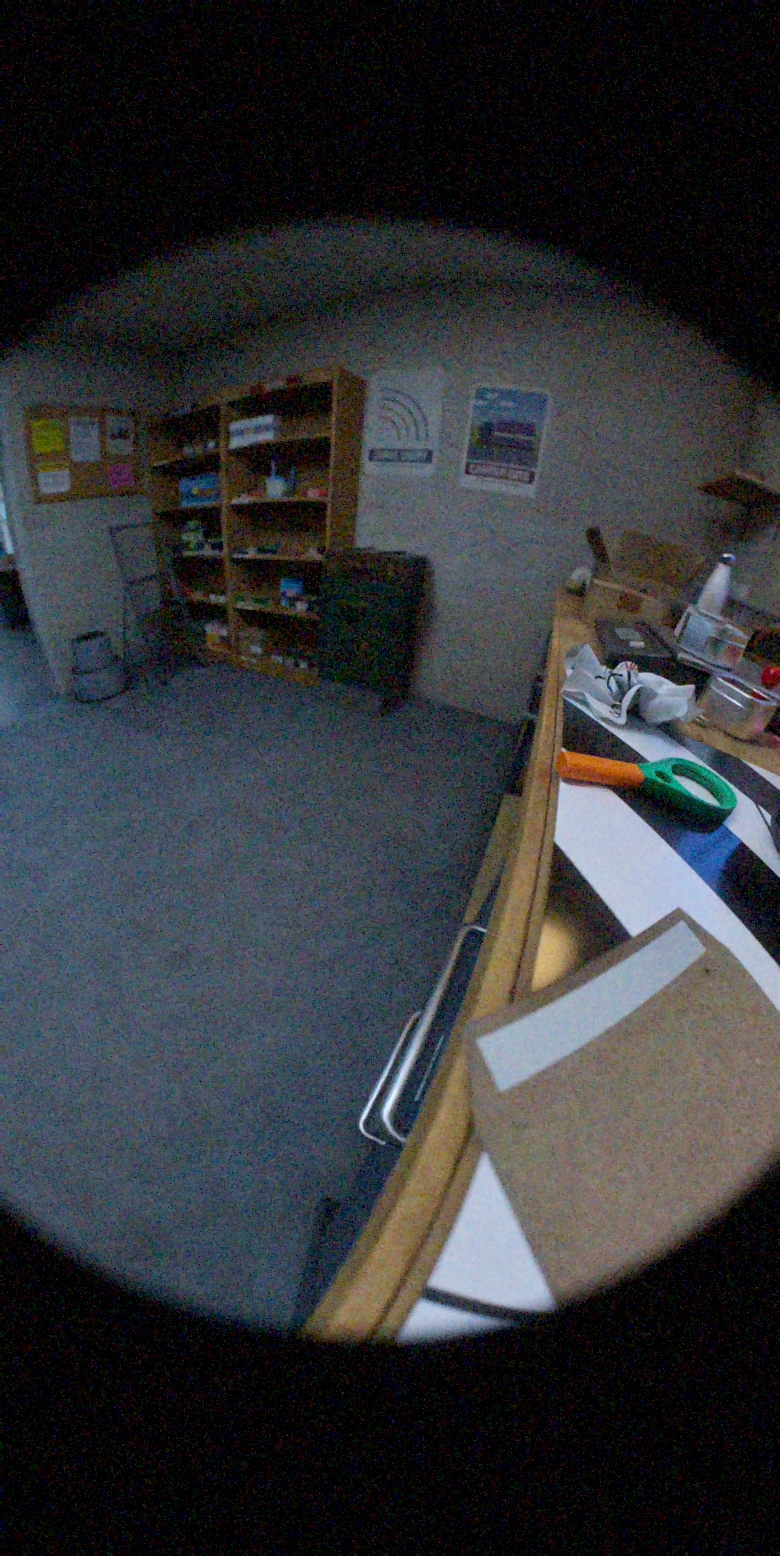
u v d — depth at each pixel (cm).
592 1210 5.6
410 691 240.8
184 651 280.3
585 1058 9.3
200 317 121.3
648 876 15.7
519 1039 10.0
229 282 92.5
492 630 194.8
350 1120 65.9
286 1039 80.1
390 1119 16.4
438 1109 8.7
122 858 118.7
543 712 30.4
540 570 165.2
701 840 17.9
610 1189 5.9
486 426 135.6
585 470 128.3
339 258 80.6
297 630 253.7
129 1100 61.7
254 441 161.5
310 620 244.5
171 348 152.5
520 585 174.3
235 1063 73.7
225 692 226.8
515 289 86.2
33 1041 65.7
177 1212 44.5
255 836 134.0
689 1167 5.8
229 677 245.8
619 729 28.5
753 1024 9.1
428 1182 6.9
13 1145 44.1
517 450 136.6
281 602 228.7
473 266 78.3
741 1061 8.1
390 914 112.4
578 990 11.2
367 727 202.2
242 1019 82.8
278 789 156.0
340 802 152.5
